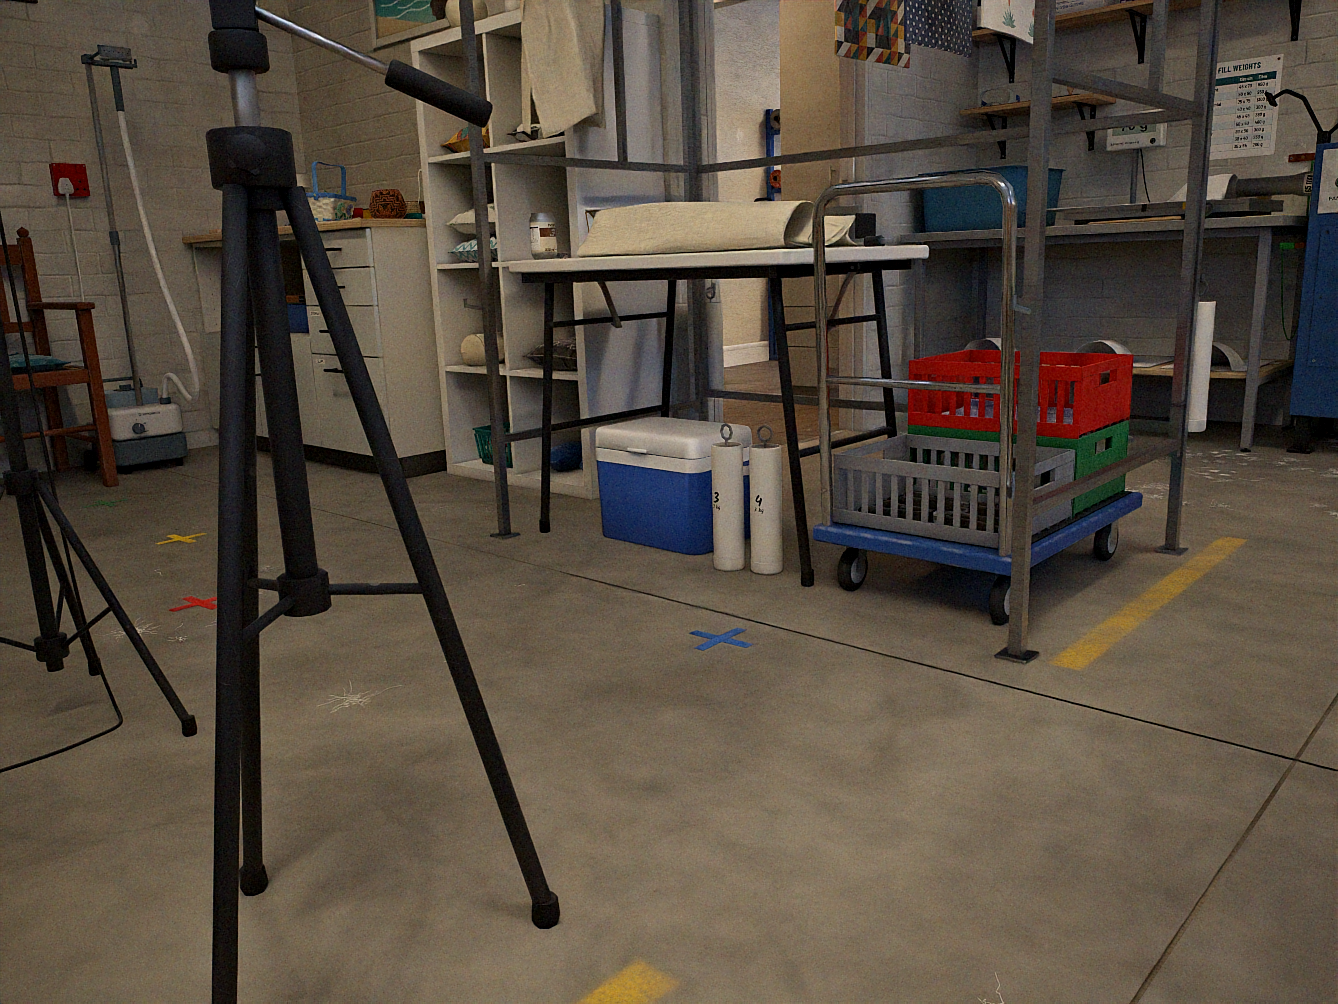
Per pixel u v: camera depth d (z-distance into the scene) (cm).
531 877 114.8
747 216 224.7
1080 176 447.8
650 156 326.8
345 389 375.5
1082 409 216.2
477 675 189.5
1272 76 393.3
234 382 89.7
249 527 107.1
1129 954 108.6
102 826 141.8
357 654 202.2
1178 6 404.4
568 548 272.3
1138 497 240.4
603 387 324.6
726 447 240.3
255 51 89.5
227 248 89.5
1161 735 156.7
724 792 144.7
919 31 224.0
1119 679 177.4
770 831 134.4
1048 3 162.7
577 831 136.1
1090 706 167.4
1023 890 120.1
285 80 464.9
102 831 140.5
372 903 122.2
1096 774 145.8
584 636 207.4
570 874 126.5
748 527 274.1
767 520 240.2
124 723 174.6
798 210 229.2
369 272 350.6
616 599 229.5
